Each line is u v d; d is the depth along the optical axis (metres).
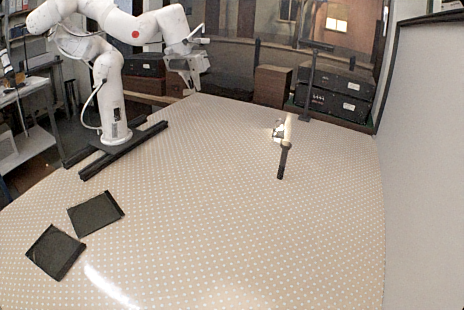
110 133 0.774
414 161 0.481
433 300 0.205
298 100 1.262
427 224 0.326
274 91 1.324
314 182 0.733
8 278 0.323
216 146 0.885
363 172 0.792
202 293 0.413
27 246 0.418
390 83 0.893
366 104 1.077
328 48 0.920
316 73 1.146
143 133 0.867
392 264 0.417
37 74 2.300
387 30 1.271
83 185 0.646
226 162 0.801
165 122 0.970
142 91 1.751
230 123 1.059
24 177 1.654
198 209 0.612
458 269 0.181
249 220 0.590
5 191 0.718
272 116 1.158
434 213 0.312
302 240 0.538
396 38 0.781
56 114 2.792
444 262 0.223
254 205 0.636
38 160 1.889
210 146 0.883
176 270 0.453
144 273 0.437
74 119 2.752
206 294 0.412
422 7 0.926
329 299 0.399
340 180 0.747
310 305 0.391
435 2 0.850
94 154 0.794
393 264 0.411
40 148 1.686
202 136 0.944
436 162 0.354
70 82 2.648
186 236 0.534
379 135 0.961
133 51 2.168
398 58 0.779
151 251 0.487
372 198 0.671
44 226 0.486
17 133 2.140
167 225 0.557
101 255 0.455
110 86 0.690
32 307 0.293
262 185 0.710
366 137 1.047
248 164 0.799
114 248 0.478
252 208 0.626
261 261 0.486
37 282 0.349
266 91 1.347
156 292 0.403
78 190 0.625
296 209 0.628
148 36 0.525
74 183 0.649
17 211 0.503
